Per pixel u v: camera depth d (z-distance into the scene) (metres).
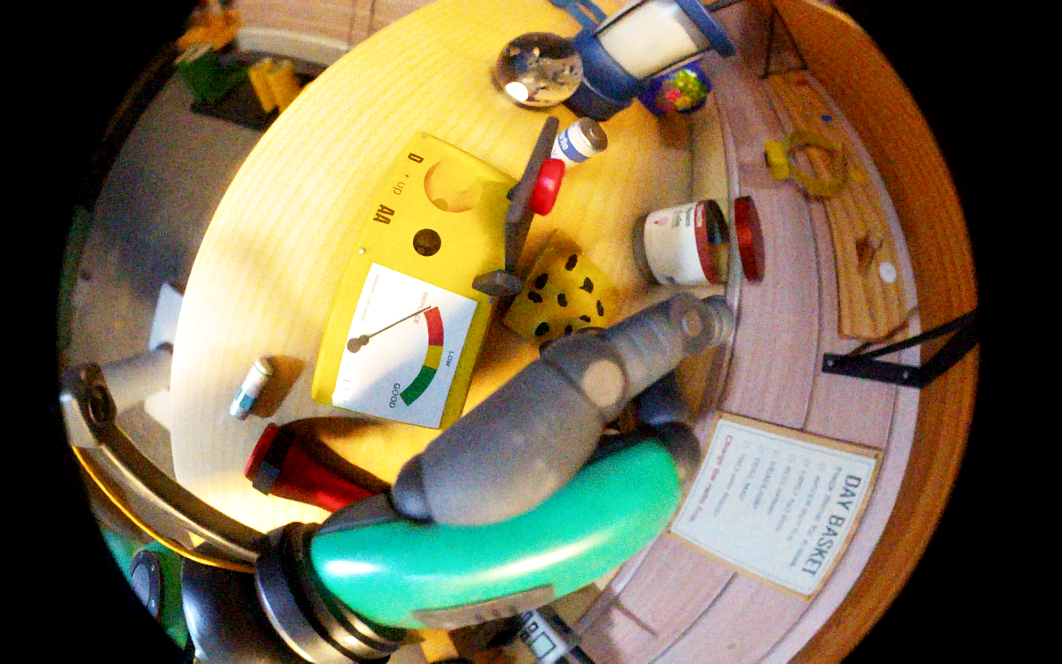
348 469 0.154
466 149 0.176
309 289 0.135
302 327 0.135
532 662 0.209
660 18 0.081
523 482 0.052
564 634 0.152
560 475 0.055
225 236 0.095
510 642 0.204
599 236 0.253
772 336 0.220
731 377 0.254
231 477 0.100
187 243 0.426
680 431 0.067
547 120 0.074
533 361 0.076
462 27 0.145
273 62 0.387
